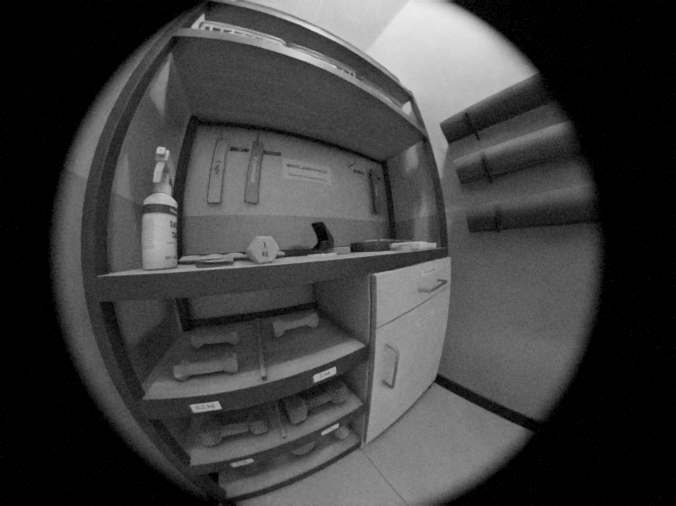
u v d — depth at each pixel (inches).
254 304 21.26
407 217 32.48
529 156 8.53
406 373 15.41
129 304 7.51
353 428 15.04
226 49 6.94
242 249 20.68
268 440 8.56
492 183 15.79
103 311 3.64
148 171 9.92
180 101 11.67
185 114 14.17
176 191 14.03
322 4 15.06
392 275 13.15
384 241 23.30
